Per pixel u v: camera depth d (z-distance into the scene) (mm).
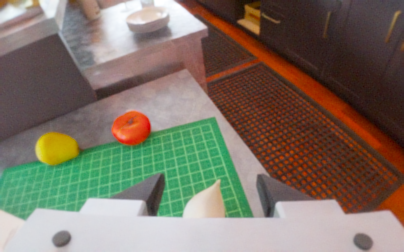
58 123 641
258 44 2330
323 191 1176
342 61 1420
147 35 741
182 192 442
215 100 1791
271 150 1404
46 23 488
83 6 891
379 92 1242
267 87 1823
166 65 753
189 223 72
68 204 451
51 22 491
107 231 68
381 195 1102
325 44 1489
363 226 66
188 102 631
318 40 1540
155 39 711
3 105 564
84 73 650
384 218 68
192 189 444
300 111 1605
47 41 518
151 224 71
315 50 1606
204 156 495
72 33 867
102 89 711
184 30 730
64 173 508
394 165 1216
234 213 401
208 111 595
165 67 757
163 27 769
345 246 60
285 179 1257
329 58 1507
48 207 450
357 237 61
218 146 509
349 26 1262
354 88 1414
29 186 492
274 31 1957
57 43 533
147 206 100
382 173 1197
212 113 588
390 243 58
